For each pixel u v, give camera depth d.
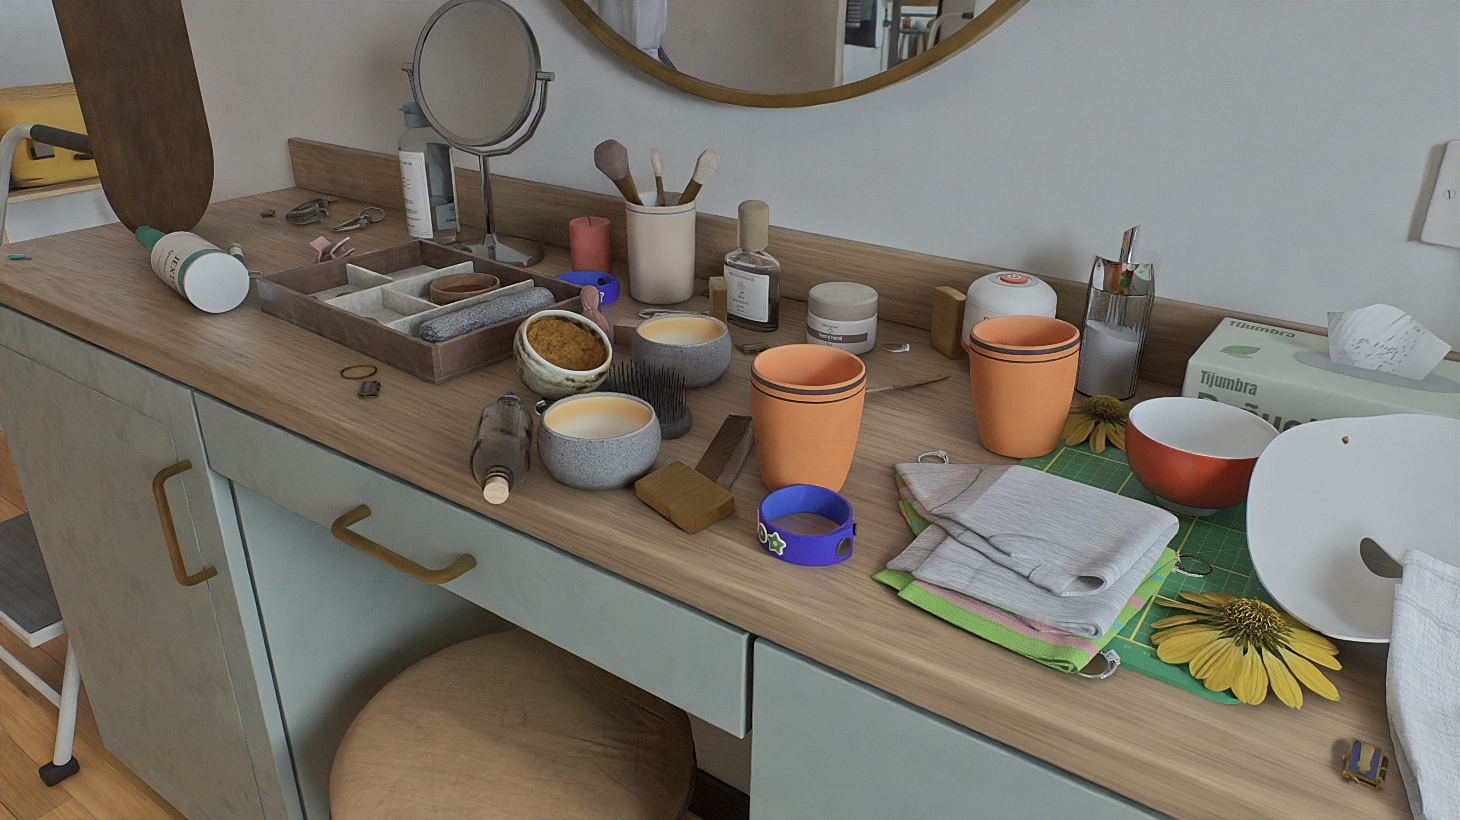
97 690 1.371
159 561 1.077
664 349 0.807
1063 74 0.824
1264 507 0.574
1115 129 0.815
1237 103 0.759
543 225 1.206
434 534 0.747
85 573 1.231
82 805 1.445
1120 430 0.742
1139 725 0.476
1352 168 0.731
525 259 1.124
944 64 0.878
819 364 0.686
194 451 0.939
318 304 0.911
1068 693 0.496
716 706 0.626
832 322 0.883
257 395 0.828
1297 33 0.722
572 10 1.058
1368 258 0.744
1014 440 0.708
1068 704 0.489
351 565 1.100
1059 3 0.807
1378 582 0.548
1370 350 0.687
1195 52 0.764
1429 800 0.424
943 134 0.900
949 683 0.511
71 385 1.054
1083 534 0.576
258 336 0.927
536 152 1.197
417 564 0.717
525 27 1.037
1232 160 0.774
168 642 1.145
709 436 0.749
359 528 0.809
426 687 1.005
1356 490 0.587
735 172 1.042
